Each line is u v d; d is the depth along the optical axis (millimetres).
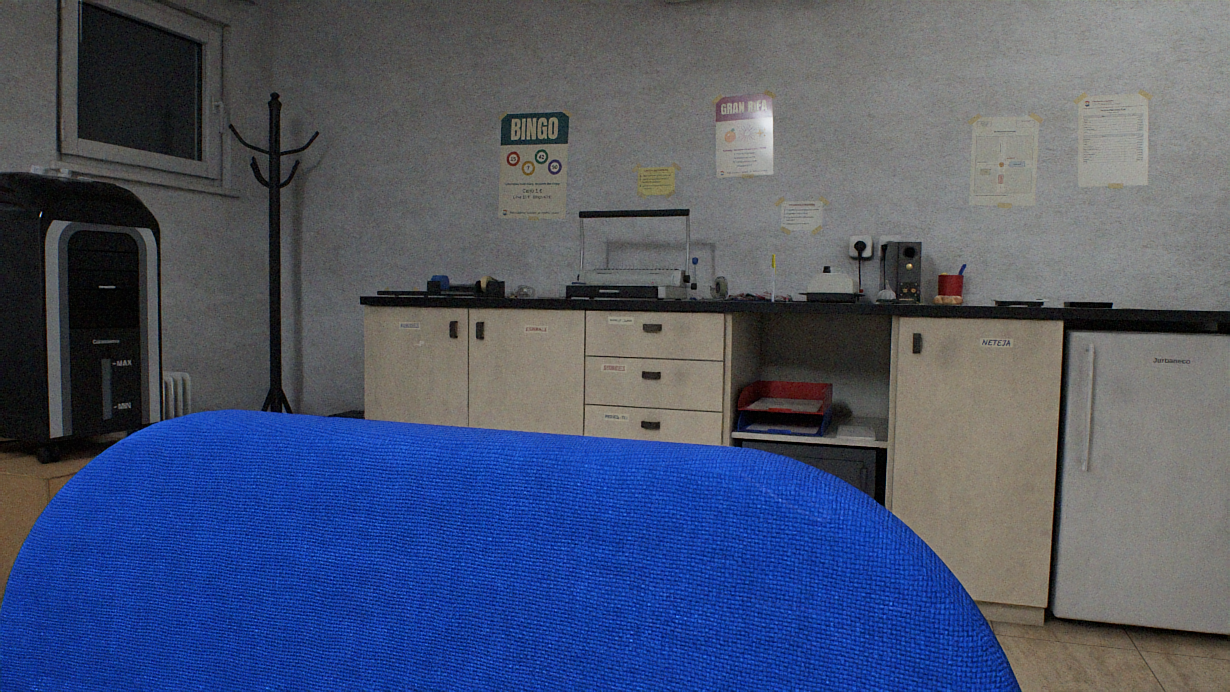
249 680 319
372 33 3509
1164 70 2562
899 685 234
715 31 3029
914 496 2329
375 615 308
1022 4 2688
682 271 2811
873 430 2542
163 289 3185
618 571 279
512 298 2682
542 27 3252
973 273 2788
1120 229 2632
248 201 3593
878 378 2887
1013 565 2252
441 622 300
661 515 276
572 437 309
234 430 341
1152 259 2606
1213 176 2535
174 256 3229
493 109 3341
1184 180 2563
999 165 2741
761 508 262
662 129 3116
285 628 318
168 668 328
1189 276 2573
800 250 2974
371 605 310
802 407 2571
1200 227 2555
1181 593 2129
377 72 3511
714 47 3034
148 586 334
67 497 346
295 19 3637
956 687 227
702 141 3068
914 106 2819
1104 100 2625
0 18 2525
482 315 2746
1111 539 2180
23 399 1709
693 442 2533
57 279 1703
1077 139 2659
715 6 3024
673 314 2531
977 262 2782
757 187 3012
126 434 2754
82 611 338
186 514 336
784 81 2958
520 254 3336
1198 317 2053
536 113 3279
